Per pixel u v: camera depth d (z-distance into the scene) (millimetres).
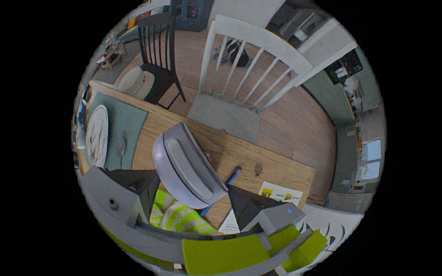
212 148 201
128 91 309
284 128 1227
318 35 537
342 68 530
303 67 236
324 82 1124
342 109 1273
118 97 145
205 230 157
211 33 205
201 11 662
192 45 1095
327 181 1509
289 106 1344
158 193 149
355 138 1101
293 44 1060
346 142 1450
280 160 241
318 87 1296
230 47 1040
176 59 986
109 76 564
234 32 201
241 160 213
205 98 524
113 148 125
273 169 231
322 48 632
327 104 1528
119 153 128
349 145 1309
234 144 215
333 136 1891
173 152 71
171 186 65
